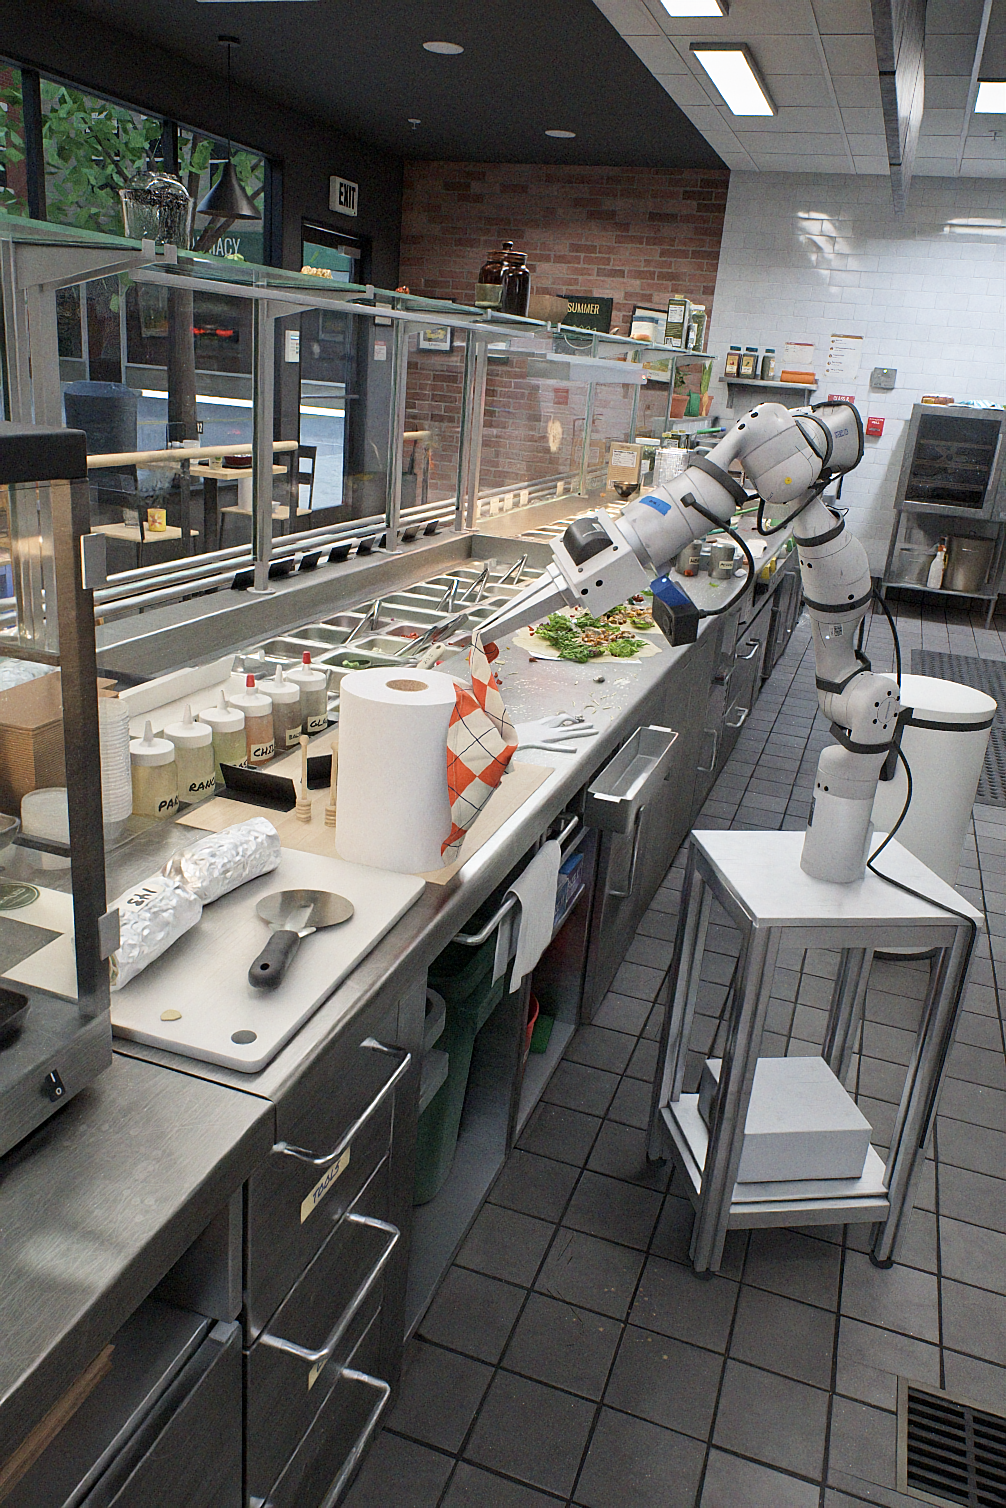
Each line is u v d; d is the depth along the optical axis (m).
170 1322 0.947
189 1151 0.819
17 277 1.754
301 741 1.366
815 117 5.926
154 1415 0.879
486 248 8.314
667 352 5.722
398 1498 1.455
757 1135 1.826
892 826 2.836
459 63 5.443
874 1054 2.519
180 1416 0.886
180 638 2.309
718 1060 2.009
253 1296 0.977
